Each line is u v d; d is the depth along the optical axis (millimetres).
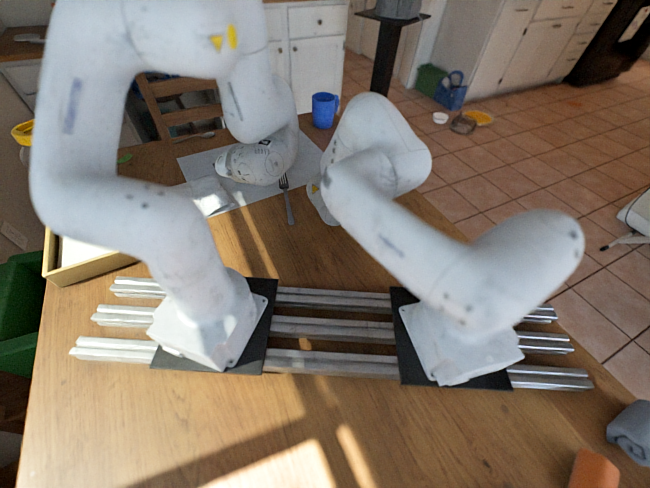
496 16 2259
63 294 536
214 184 743
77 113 274
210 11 246
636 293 1479
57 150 266
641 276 1552
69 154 273
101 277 563
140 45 263
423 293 261
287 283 572
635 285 1511
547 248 238
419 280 257
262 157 469
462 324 241
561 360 493
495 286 217
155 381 446
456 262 230
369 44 3545
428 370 433
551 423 431
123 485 366
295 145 510
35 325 683
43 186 262
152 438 399
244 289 434
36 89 1434
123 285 520
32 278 728
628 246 1694
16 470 591
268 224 675
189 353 392
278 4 1701
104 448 390
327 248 635
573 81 3277
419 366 442
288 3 1720
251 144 492
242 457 389
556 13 2496
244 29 311
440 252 238
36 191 263
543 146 2409
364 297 525
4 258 981
